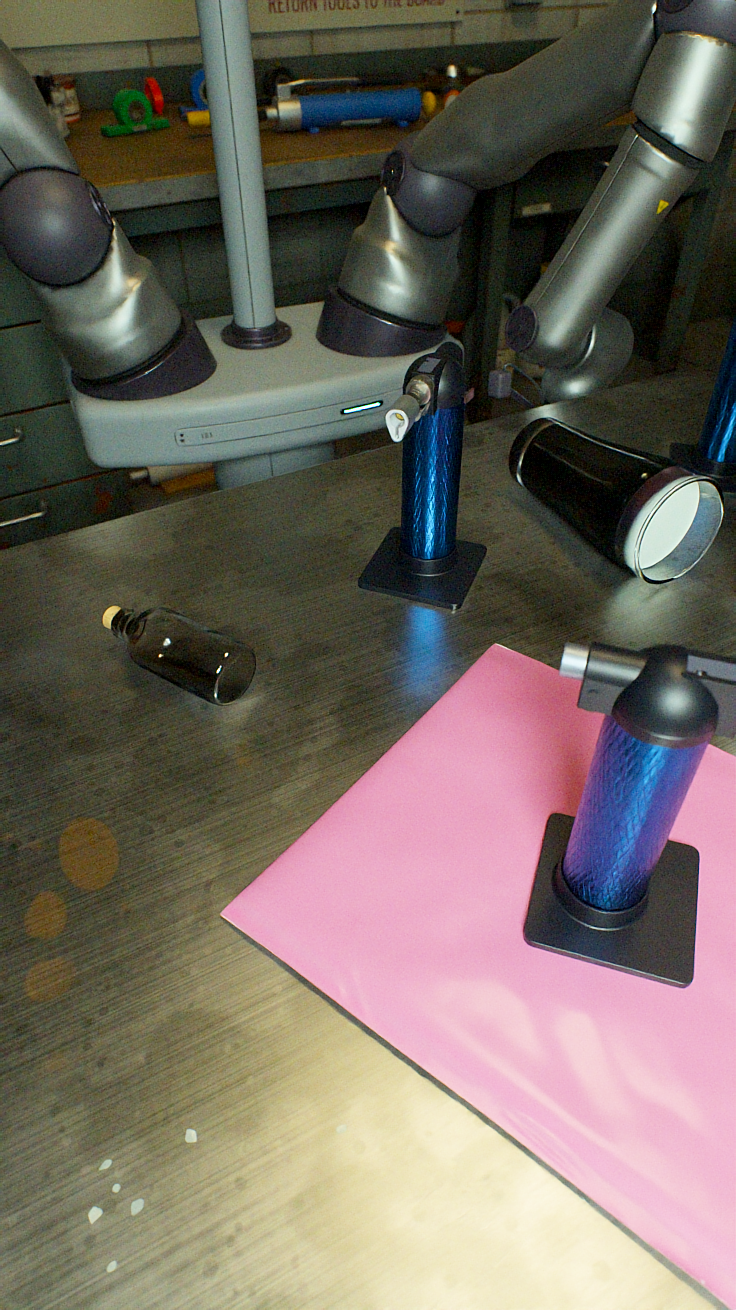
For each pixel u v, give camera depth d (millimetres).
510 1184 301
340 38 1996
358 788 428
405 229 934
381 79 1639
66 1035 340
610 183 699
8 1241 288
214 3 783
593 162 1803
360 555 586
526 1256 285
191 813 423
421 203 911
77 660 507
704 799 421
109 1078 328
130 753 452
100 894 389
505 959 357
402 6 2003
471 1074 324
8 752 453
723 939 364
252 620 534
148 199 1396
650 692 273
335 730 465
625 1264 283
